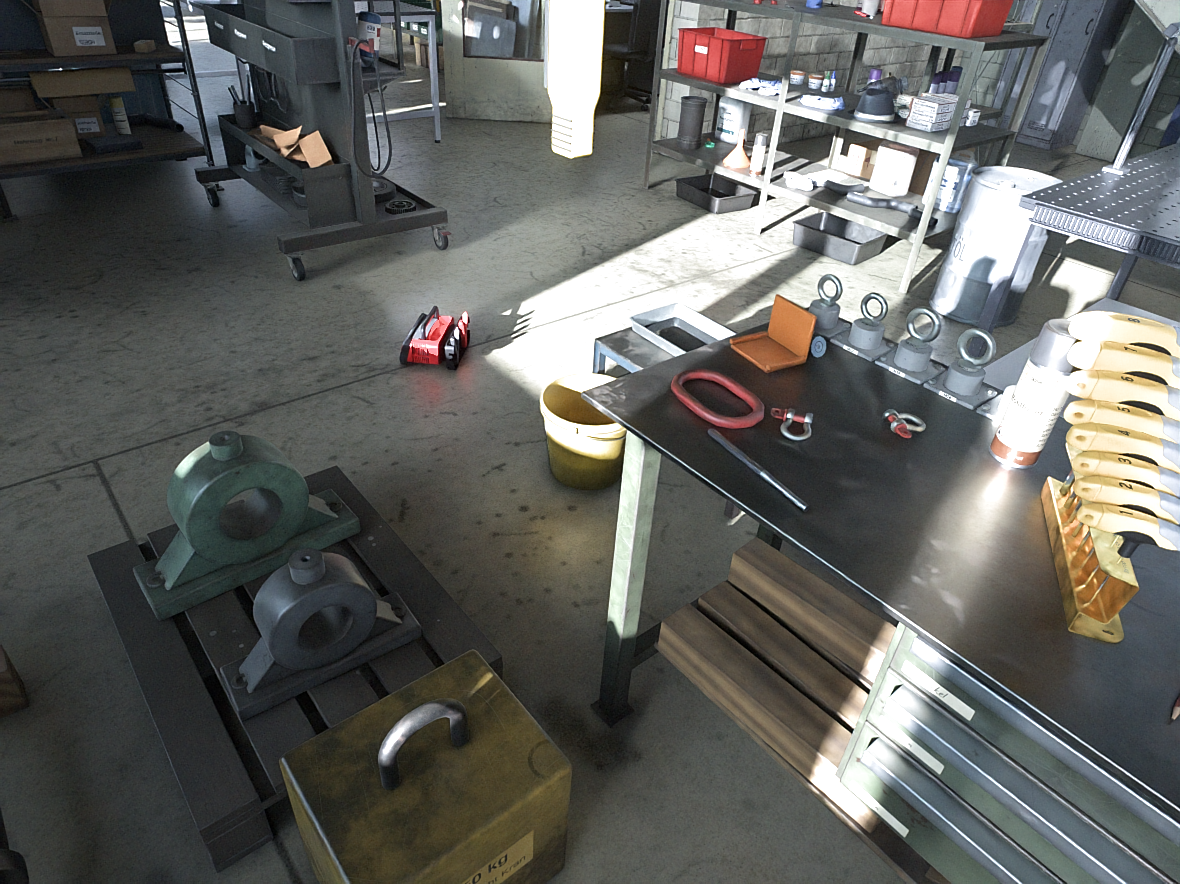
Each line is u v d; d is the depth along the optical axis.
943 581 0.906
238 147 3.988
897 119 3.650
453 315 3.176
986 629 0.848
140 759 1.504
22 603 1.803
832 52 5.841
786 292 3.584
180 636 1.576
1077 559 0.911
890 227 3.607
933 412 1.223
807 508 0.993
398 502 2.183
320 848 1.112
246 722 1.425
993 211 3.163
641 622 1.871
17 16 3.597
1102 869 0.783
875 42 6.110
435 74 5.111
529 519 2.158
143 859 1.352
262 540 1.694
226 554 1.648
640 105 6.801
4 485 2.140
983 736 0.893
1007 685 0.786
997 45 3.171
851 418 1.193
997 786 0.852
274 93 3.587
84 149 3.945
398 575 1.754
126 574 1.706
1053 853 0.864
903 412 1.217
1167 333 0.867
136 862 1.347
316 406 2.560
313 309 3.143
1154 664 0.821
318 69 3.066
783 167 4.336
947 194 3.794
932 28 3.205
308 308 3.148
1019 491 1.062
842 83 6.088
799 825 1.476
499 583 1.949
